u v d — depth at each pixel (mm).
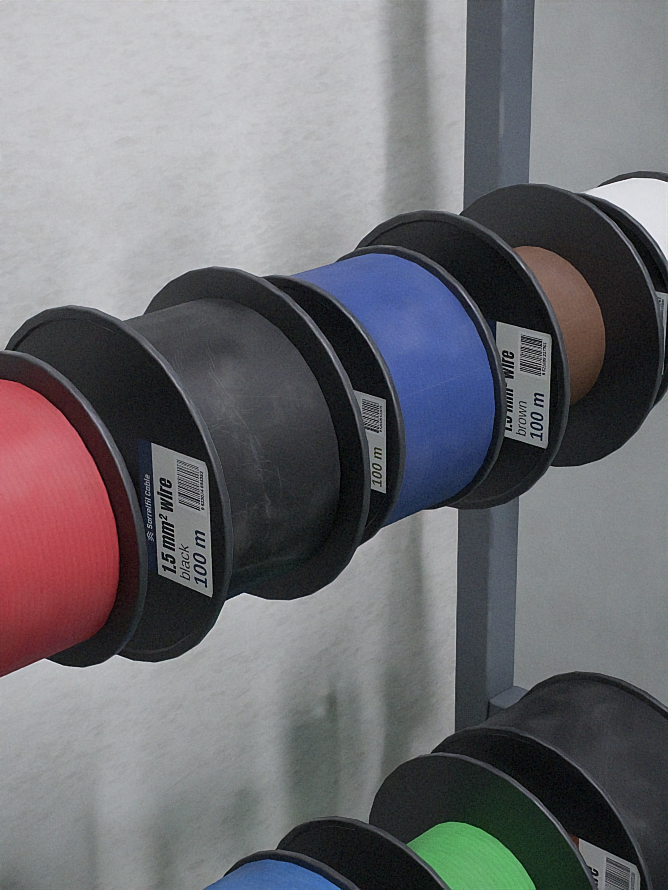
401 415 695
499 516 1112
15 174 905
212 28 979
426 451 717
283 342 675
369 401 704
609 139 1121
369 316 710
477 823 931
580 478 1216
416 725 1294
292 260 1073
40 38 895
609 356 827
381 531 1206
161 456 635
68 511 595
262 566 669
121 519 606
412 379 707
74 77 917
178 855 1133
